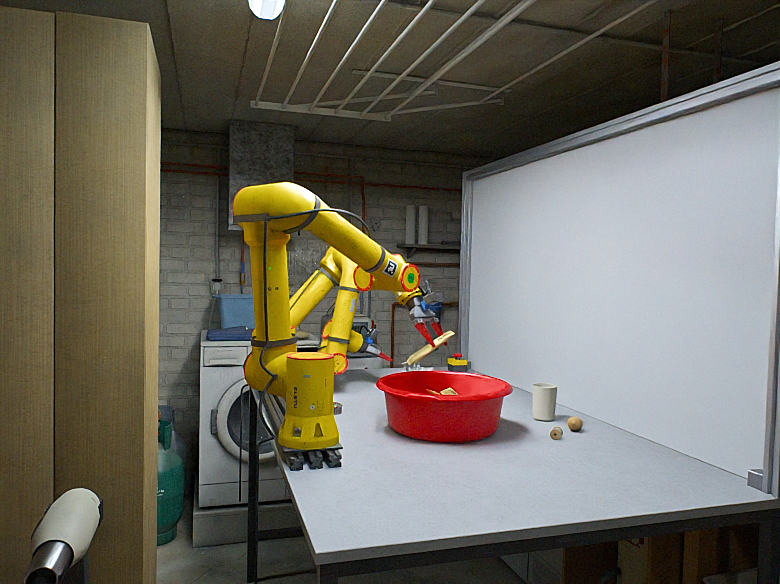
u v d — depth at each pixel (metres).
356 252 1.551
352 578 2.702
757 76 1.355
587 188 2.009
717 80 1.816
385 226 3.900
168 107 3.002
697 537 1.875
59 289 1.362
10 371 1.341
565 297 2.125
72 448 1.385
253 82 2.546
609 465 1.480
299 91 2.664
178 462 3.031
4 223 1.324
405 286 1.670
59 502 0.859
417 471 1.400
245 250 3.645
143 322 1.418
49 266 1.354
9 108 1.316
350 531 1.074
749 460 1.401
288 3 1.354
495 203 2.648
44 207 1.346
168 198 3.505
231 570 2.746
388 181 3.893
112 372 1.403
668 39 1.749
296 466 1.383
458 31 1.955
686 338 1.588
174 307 3.539
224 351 3.015
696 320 1.557
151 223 1.545
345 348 2.231
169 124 3.372
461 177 4.046
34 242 1.343
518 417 1.942
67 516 0.812
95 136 1.369
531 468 1.442
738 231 1.437
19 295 1.339
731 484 1.367
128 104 1.387
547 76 2.370
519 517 1.154
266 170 3.283
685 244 1.596
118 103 1.380
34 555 0.803
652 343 1.709
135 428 1.424
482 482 1.339
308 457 1.413
